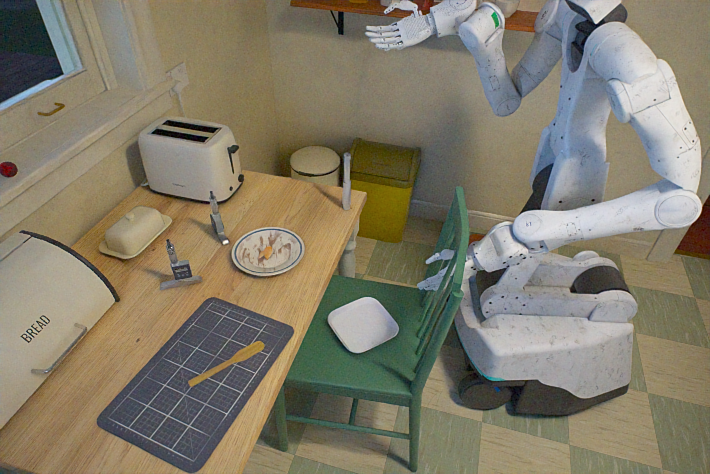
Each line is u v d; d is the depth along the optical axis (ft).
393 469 5.205
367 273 7.483
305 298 3.801
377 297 5.090
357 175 7.243
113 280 3.897
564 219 3.715
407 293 5.145
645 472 5.248
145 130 4.521
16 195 3.548
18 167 3.708
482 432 5.550
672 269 7.726
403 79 7.131
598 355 5.166
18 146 3.943
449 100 7.143
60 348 3.254
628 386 5.773
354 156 7.259
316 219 4.567
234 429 2.965
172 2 4.988
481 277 5.504
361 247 7.943
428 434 5.516
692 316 6.977
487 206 8.122
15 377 2.972
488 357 5.053
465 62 6.736
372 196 7.475
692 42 5.861
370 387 4.270
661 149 3.208
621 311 5.123
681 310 7.060
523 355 4.964
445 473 5.186
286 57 7.414
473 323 5.413
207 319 3.604
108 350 3.382
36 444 2.863
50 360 3.188
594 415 5.748
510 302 5.228
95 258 4.087
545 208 4.434
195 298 3.772
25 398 3.041
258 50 7.044
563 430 5.594
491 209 8.138
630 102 3.108
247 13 6.525
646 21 5.853
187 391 3.145
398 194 7.309
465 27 4.064
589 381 5.333
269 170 8.302
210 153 4.343
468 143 7.494
